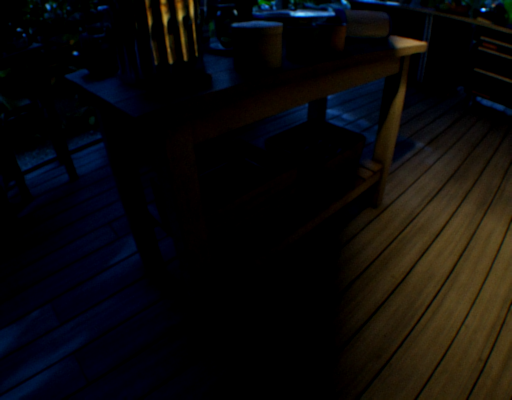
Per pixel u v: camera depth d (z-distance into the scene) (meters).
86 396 0.857
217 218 0.934
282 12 1.122
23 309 1.109
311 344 1.018
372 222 1.492
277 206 1.123
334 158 1.215
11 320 1.061
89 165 2.013
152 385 0.906
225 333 1.062
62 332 1.041
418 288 1.171
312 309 1.130
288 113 2.564
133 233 1.186
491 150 2.079
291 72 0.699
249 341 1.036
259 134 2.261
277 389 0.898
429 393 0.838
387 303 1.128
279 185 1.077
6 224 1.543
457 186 1.713
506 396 0.773
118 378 0.917
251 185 1.294
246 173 1.337
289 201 1.163
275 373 0.941
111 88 0.654
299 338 1.038
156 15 0.570
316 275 1.255
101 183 1.830
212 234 1.034
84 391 0.870
